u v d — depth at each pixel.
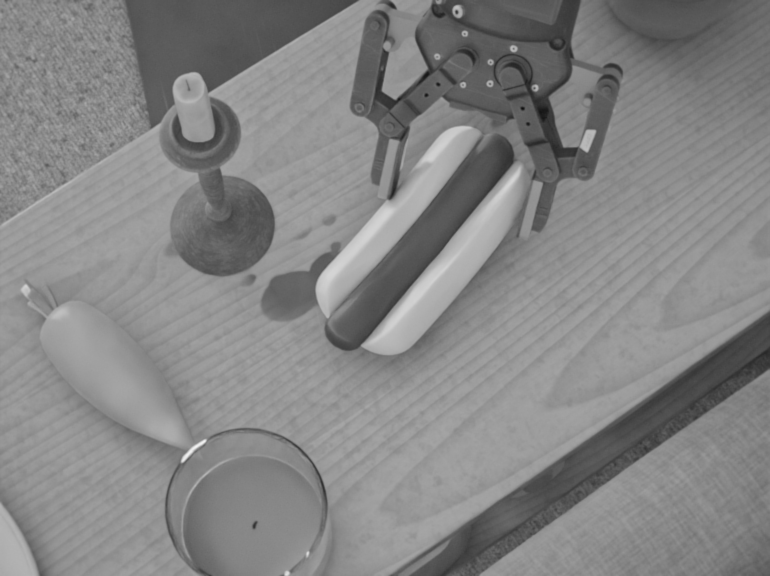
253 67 1.010
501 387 0.953
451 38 0.890
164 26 1.708
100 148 1.682
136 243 0.977
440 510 0.932
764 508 0.868
